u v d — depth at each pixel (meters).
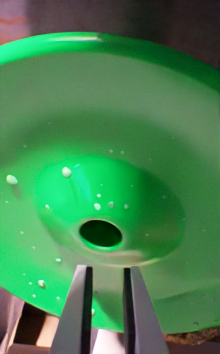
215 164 0.170
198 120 0.159
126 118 0.166
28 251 0.224
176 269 0.211
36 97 0.167
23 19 0.221
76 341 0.119
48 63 0.155
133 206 0.183
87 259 0.218
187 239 0.197
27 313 0.381
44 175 0.190
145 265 0.213
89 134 0.174
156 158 0.174
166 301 0.226
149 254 0.203
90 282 0.147
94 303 0.237
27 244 0.221
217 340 0.346
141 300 0.137
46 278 0.233
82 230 0.195
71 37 0.149
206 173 0.174
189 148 0.169
